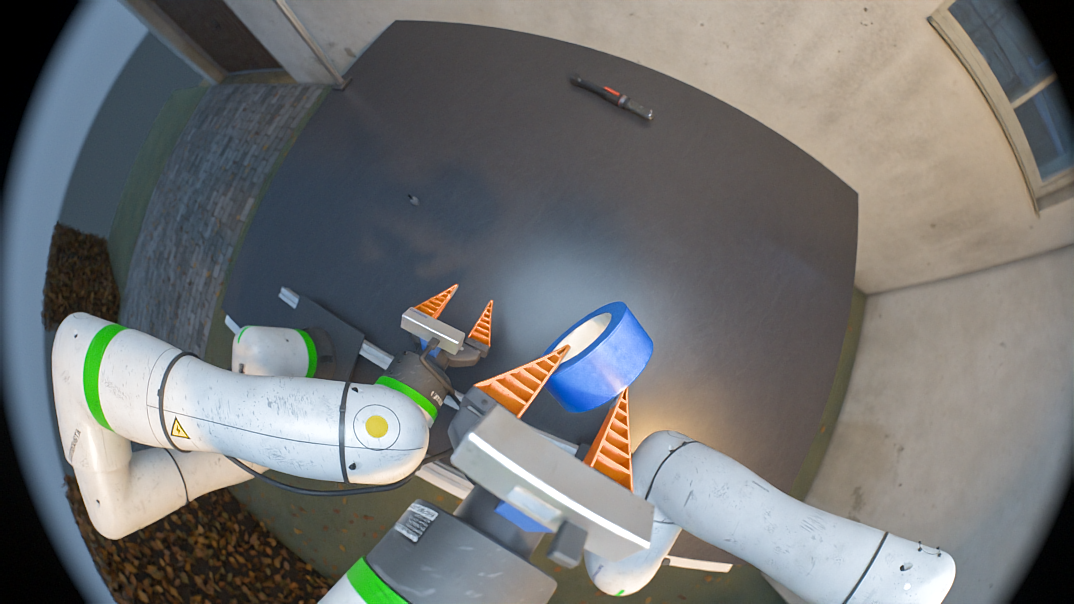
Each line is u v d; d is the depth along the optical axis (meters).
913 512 0.535
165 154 1.887
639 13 0.741
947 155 0.405
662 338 0.692
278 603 0.809
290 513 1.362
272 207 0.764
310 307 0.680
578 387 0.271
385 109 0.794
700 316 0.697
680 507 0.332
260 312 0.719
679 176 0.744
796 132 0.871
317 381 0.248
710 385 0.675
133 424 0.098
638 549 0.102
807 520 0.204
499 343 0.698
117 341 0.105
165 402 0.131
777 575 0.188
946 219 0.585
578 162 0.752
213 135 1.816
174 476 0.180
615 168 0.748
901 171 0.639
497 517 0.148
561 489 0.109
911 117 0.441
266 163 1.702
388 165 0.765
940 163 0.455
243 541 1.051
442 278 0.719
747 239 0.720
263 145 1.731
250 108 1.817
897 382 1.012
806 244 0.716
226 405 0.175
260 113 1.793
